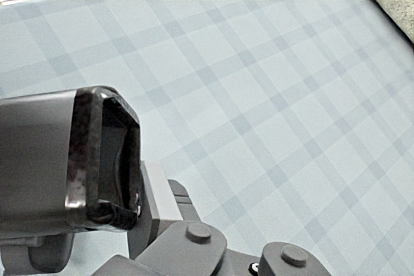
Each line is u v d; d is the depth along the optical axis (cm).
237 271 7.1
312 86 22.3
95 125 8.4
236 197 16.9
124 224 8.7
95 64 16.9
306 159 19.6
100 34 17.8
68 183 7.9
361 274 17.8
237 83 19.9
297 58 22.8
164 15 19.9
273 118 19.9
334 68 23.9
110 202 7.9
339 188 19.6
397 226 20.1
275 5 24.2
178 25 20.0
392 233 19.8
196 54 19.7
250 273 7.1
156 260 6.0
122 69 17.4
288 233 17.2
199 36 20.3
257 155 18.4
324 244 17.7
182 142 17.0
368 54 26.1
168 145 16.7
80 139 8.2
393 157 22.5
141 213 8.9
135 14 19.2
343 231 18.5
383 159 22.0
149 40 18.8
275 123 19.8
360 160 21.2
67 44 16.8
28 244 10.6
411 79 27.0
